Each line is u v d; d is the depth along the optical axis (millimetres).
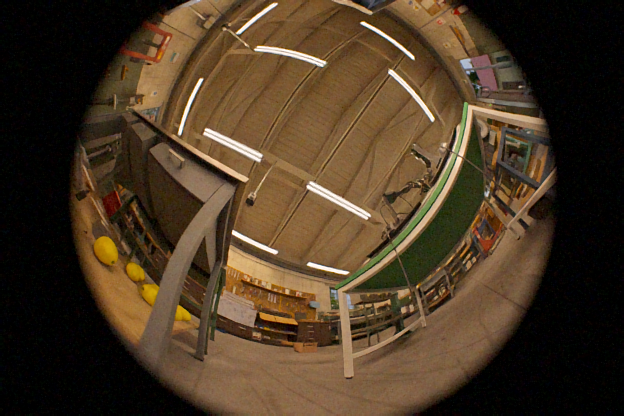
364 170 4067
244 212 3778
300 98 2917
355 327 2636
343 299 638
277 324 2033
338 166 3907
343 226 3438
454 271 2224
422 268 781
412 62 1369
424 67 1251
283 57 2241
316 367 256
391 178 4174
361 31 882
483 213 1459
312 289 3583
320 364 322
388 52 1477
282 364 271
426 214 449
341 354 601
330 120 3533
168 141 296
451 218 499
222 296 1737
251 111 3084
